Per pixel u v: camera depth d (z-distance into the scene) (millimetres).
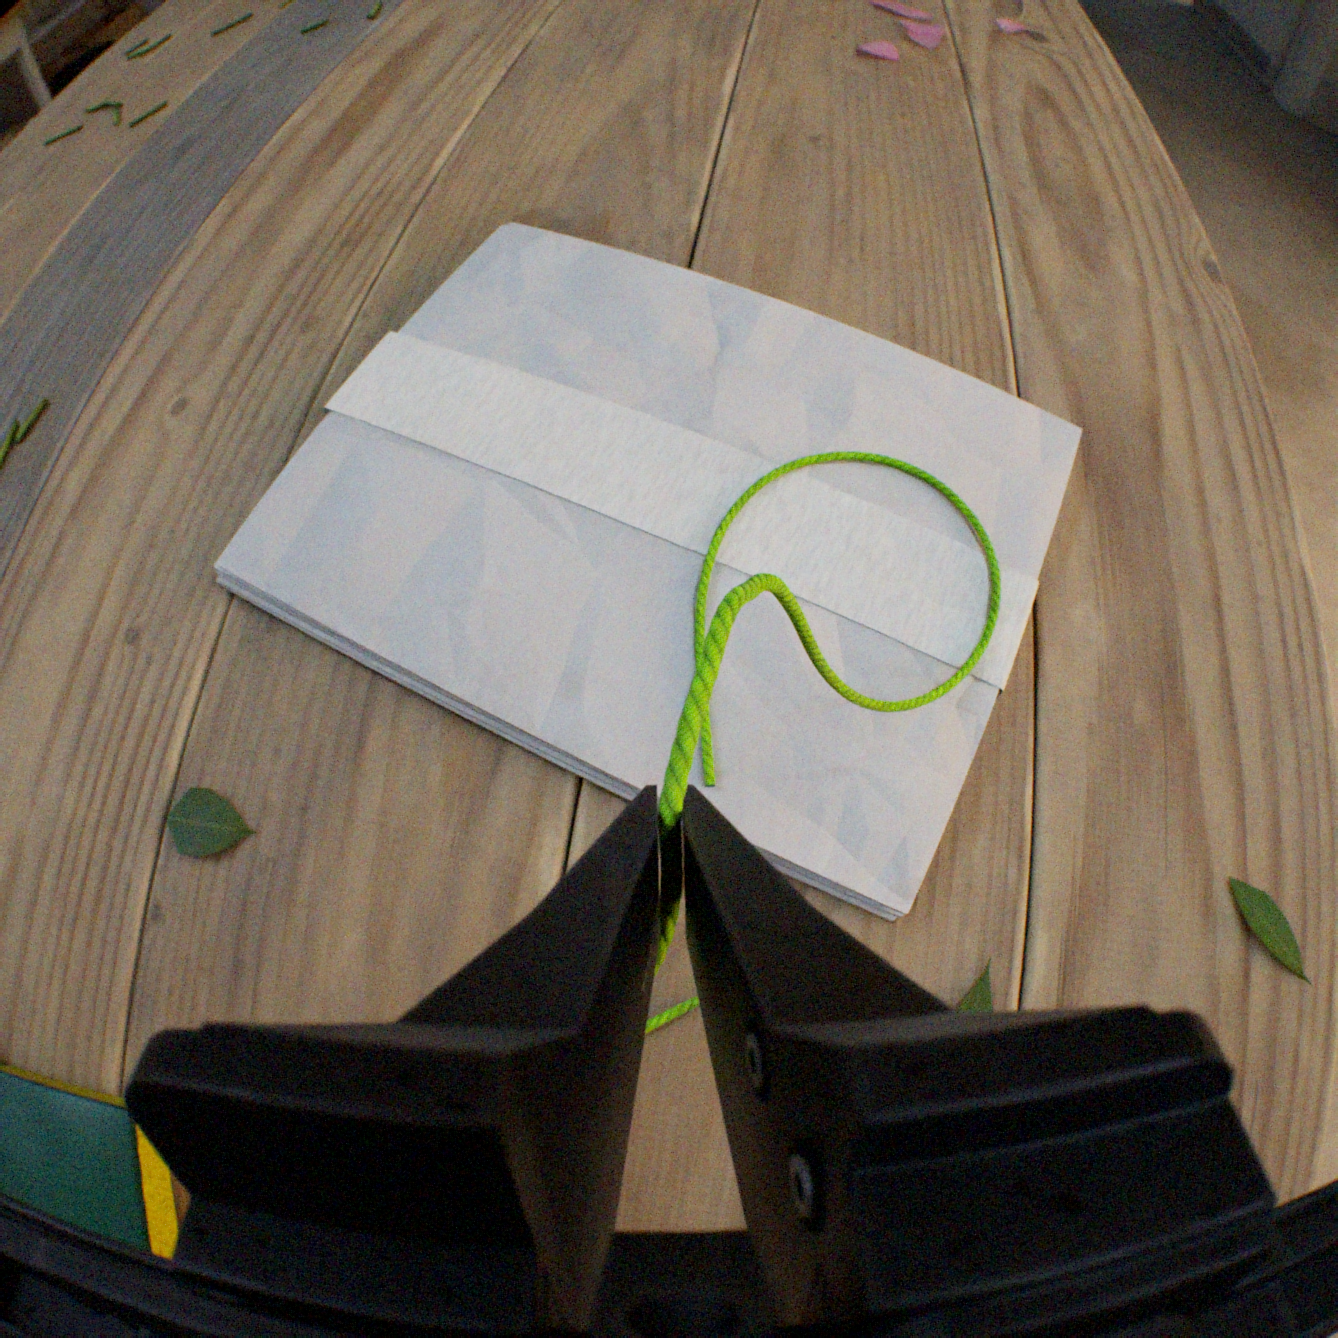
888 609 276
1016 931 250
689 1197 221
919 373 315
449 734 273
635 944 97
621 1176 92
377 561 282
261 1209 51
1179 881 255
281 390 328
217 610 289
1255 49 2213
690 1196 221
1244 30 2240
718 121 401
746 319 323
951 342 337
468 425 302
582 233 361
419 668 268
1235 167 1905
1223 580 298
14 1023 227
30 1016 229
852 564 282
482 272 335
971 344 337
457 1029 66
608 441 299
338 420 306
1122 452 319
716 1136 228
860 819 252
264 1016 237
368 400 308
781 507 289
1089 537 303
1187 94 2095
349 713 275
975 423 306
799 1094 61
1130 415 327
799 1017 71
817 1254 55
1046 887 255
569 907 90
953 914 253
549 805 265
